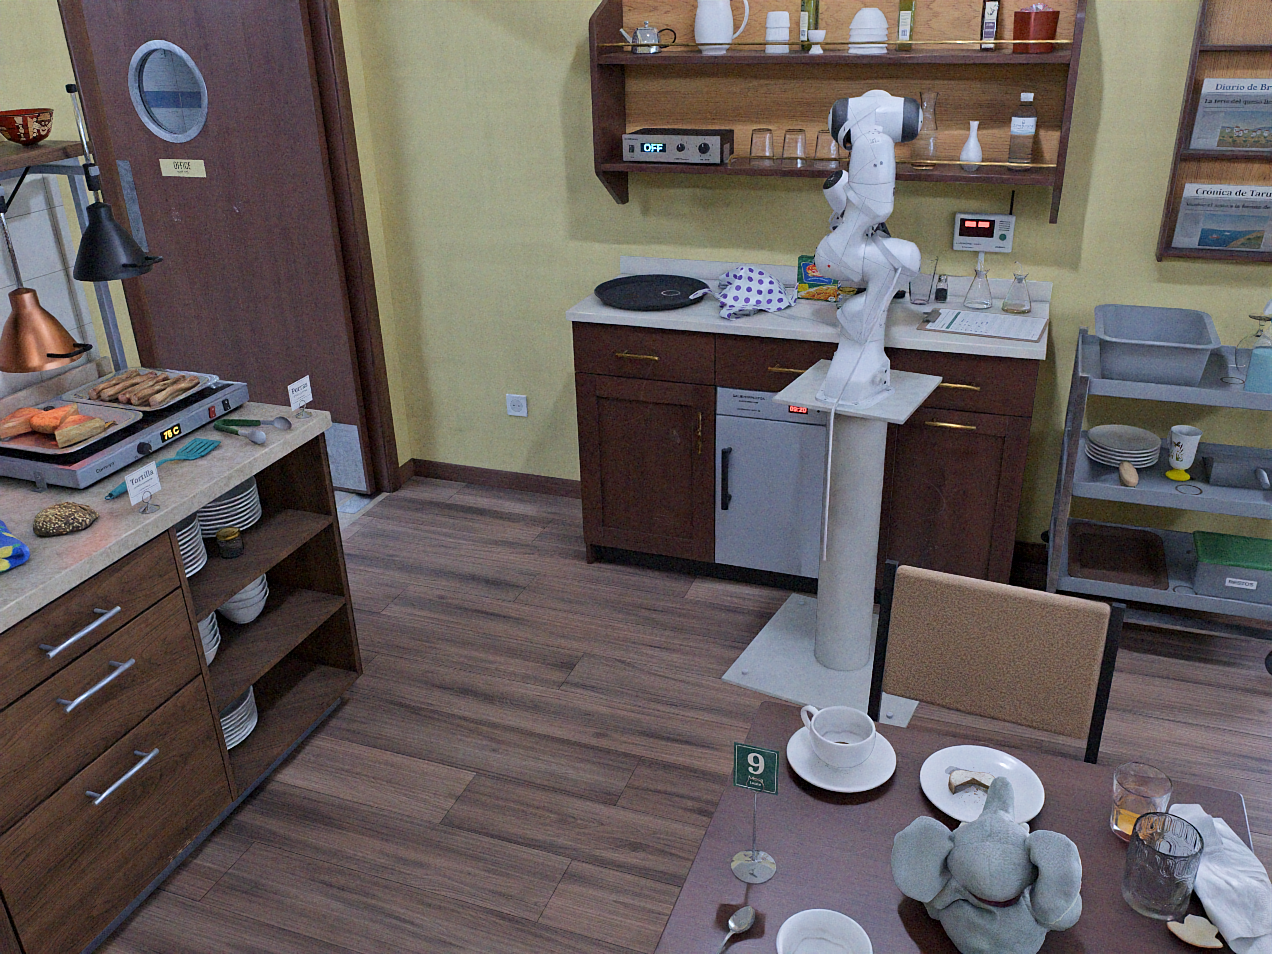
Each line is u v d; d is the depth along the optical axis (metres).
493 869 2.433
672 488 3.434
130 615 2.137
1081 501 3.471
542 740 2.841
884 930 1.322
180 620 2.272
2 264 2.522
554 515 4.030
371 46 3.694
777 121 3.299
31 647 1.924
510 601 3.481
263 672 2.556
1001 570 3.145
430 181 3.825
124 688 2.146
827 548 2.935
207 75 3.700
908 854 1.241
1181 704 2.900
